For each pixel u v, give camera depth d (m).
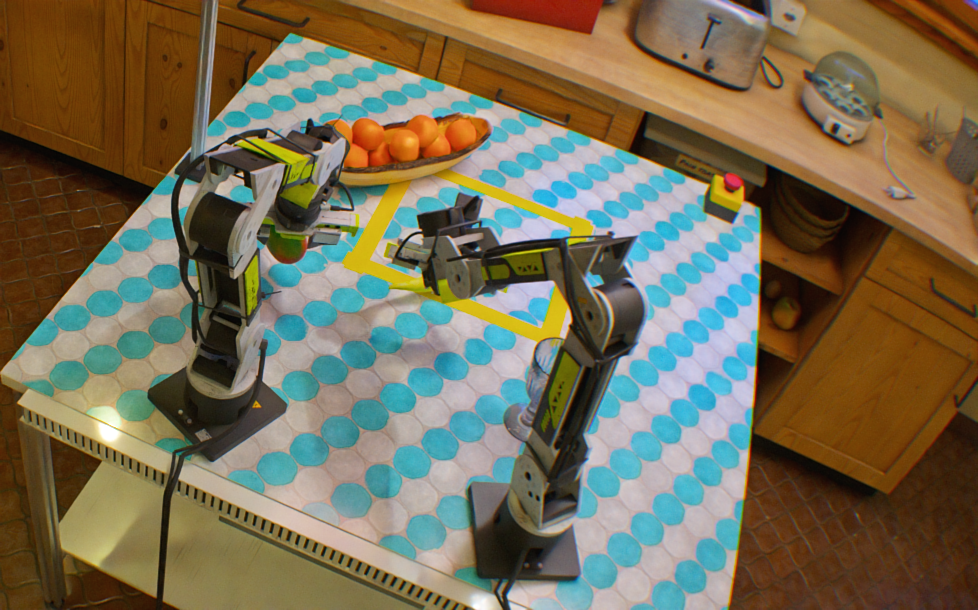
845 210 1.866
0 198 2.795
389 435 1.314
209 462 1.268
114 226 2.739
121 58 2.445
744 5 1.753
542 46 1.885
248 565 1.781
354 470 1.271
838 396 2.010
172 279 1.496
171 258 1.528
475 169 1.742
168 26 2.305
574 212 1.678
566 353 0.998
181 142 2.554
